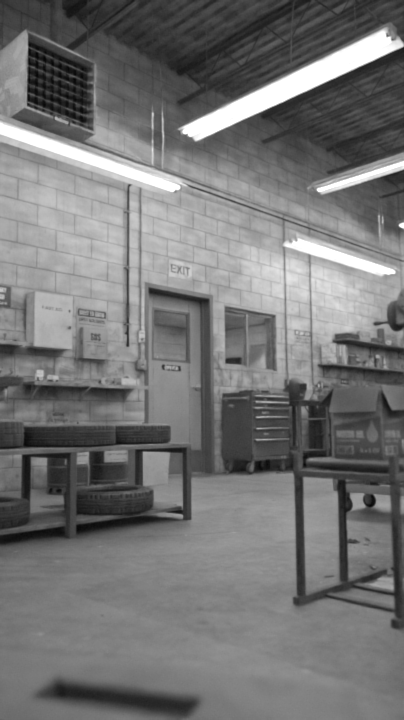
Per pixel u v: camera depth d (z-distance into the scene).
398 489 1.838
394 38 5.098
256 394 7.278
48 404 5.927
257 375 8.088
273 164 8.658
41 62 5.141
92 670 0.674
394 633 1.749
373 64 7.341
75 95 5.330
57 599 2.121
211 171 7.762
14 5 5.987
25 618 1.916
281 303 8.553
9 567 2.605
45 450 3.182
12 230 5.798
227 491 5.423
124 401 6.551
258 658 1.573
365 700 1.330
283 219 8.549
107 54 6.745
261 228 8.368
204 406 7.520
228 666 1.523
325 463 2.138
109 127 6.688
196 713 0.563
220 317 7.680
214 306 7.621
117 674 0.661
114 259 6.603
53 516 3.455
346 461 2.094
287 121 8.805
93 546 3.036
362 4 5.713
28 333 5.777
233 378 7.763
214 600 2.091
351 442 2.244
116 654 1.609
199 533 3.367
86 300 6.318
